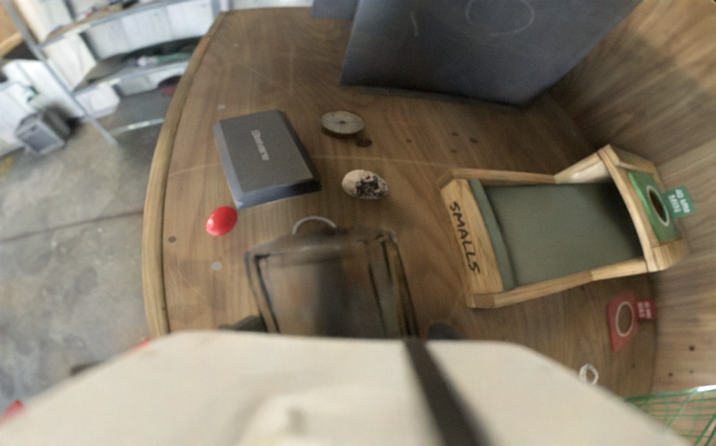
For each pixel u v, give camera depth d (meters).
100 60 0.677
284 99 0.229
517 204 0.199
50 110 0.799
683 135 0.133
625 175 0.139
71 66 0.629
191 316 0.168
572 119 0.311
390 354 0.056
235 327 0.104
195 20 0.665
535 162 0.254
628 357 0.206
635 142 0.217
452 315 0.192
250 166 0.170
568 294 0.212
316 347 0.060
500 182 0.196
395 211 0.208
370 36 0.168
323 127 0.213
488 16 0.125
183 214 0.186
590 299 0.216
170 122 0.207
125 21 0.508
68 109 0.937
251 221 0.191
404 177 0.218
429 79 0.236
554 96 0.321
